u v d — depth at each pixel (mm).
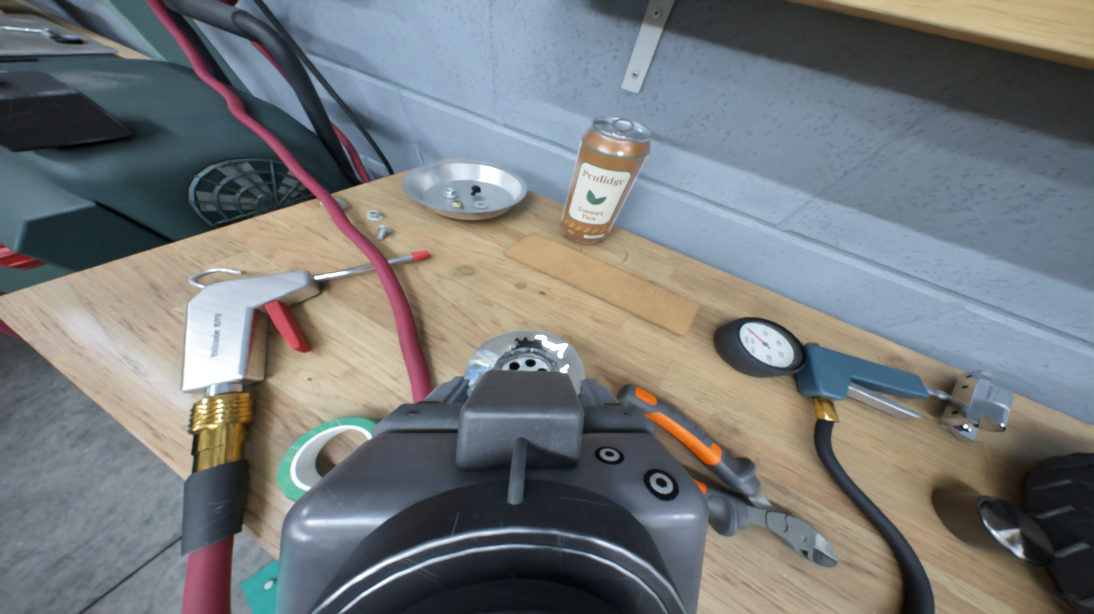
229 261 256
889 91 193
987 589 184
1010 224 217
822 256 307
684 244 385
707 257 383
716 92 238
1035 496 209
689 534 60
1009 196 205
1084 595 170
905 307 307
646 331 278
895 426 252
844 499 206
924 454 238
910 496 214
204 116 309
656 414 201
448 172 367
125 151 269
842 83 200
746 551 177
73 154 254
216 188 324
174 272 240
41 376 871
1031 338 272
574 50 264
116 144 265
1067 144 176
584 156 243
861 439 238
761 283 375
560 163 376
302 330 225
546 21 256
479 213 313
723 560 172
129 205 292
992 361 309
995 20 112
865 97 200
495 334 249
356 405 196
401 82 397
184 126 296
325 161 401
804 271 331
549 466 68
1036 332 267
